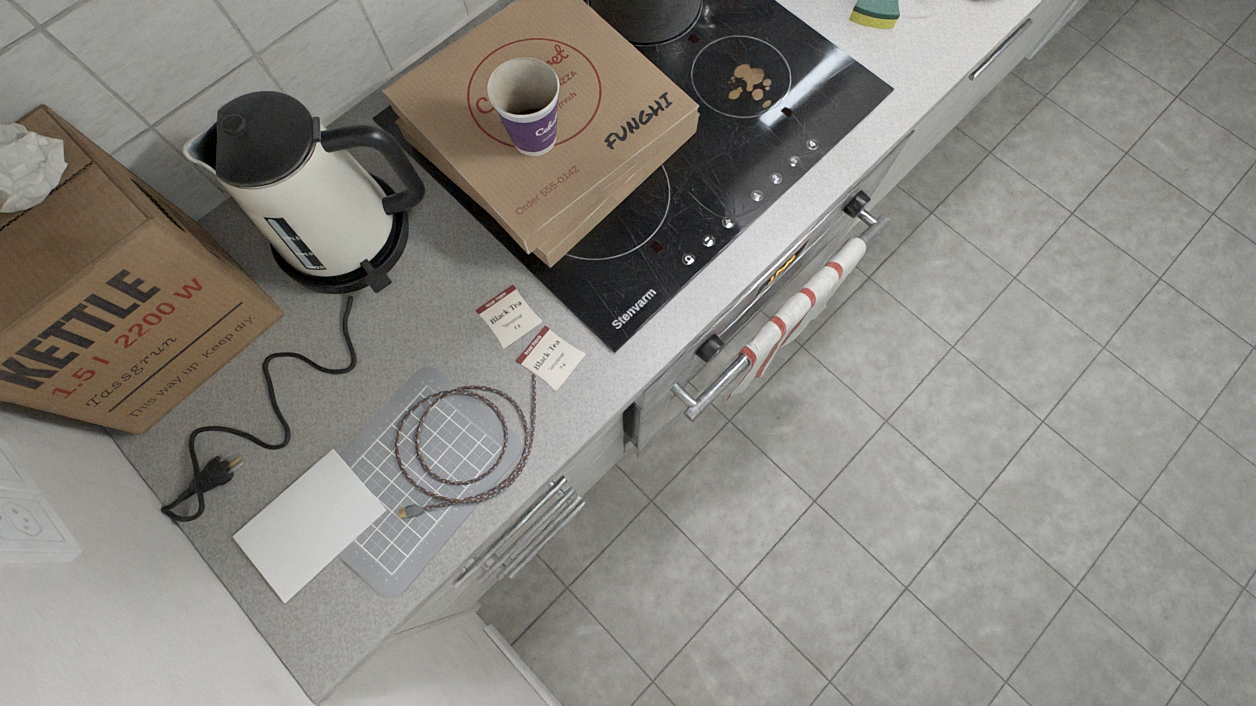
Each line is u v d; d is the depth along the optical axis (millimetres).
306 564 750
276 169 665
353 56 897
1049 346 1794
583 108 849
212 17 725
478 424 804
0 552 505
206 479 765
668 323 850
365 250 821
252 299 786
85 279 602
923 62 981
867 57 983
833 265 1065
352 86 931
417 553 757
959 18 1007
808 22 1003
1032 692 1529
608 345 834
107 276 618
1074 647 1559
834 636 1564
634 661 1545
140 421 782
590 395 819
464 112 847
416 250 880
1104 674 1542
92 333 648
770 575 1606
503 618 1573
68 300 604
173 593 662
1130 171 1967
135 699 516
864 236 1086
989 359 1781
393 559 755
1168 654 1556
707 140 929
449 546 763
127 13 662
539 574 1604
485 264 874
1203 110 2037
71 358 649
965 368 1773
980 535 1638
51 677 468
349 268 828
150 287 664
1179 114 2031
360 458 791
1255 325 1816
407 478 779
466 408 811
